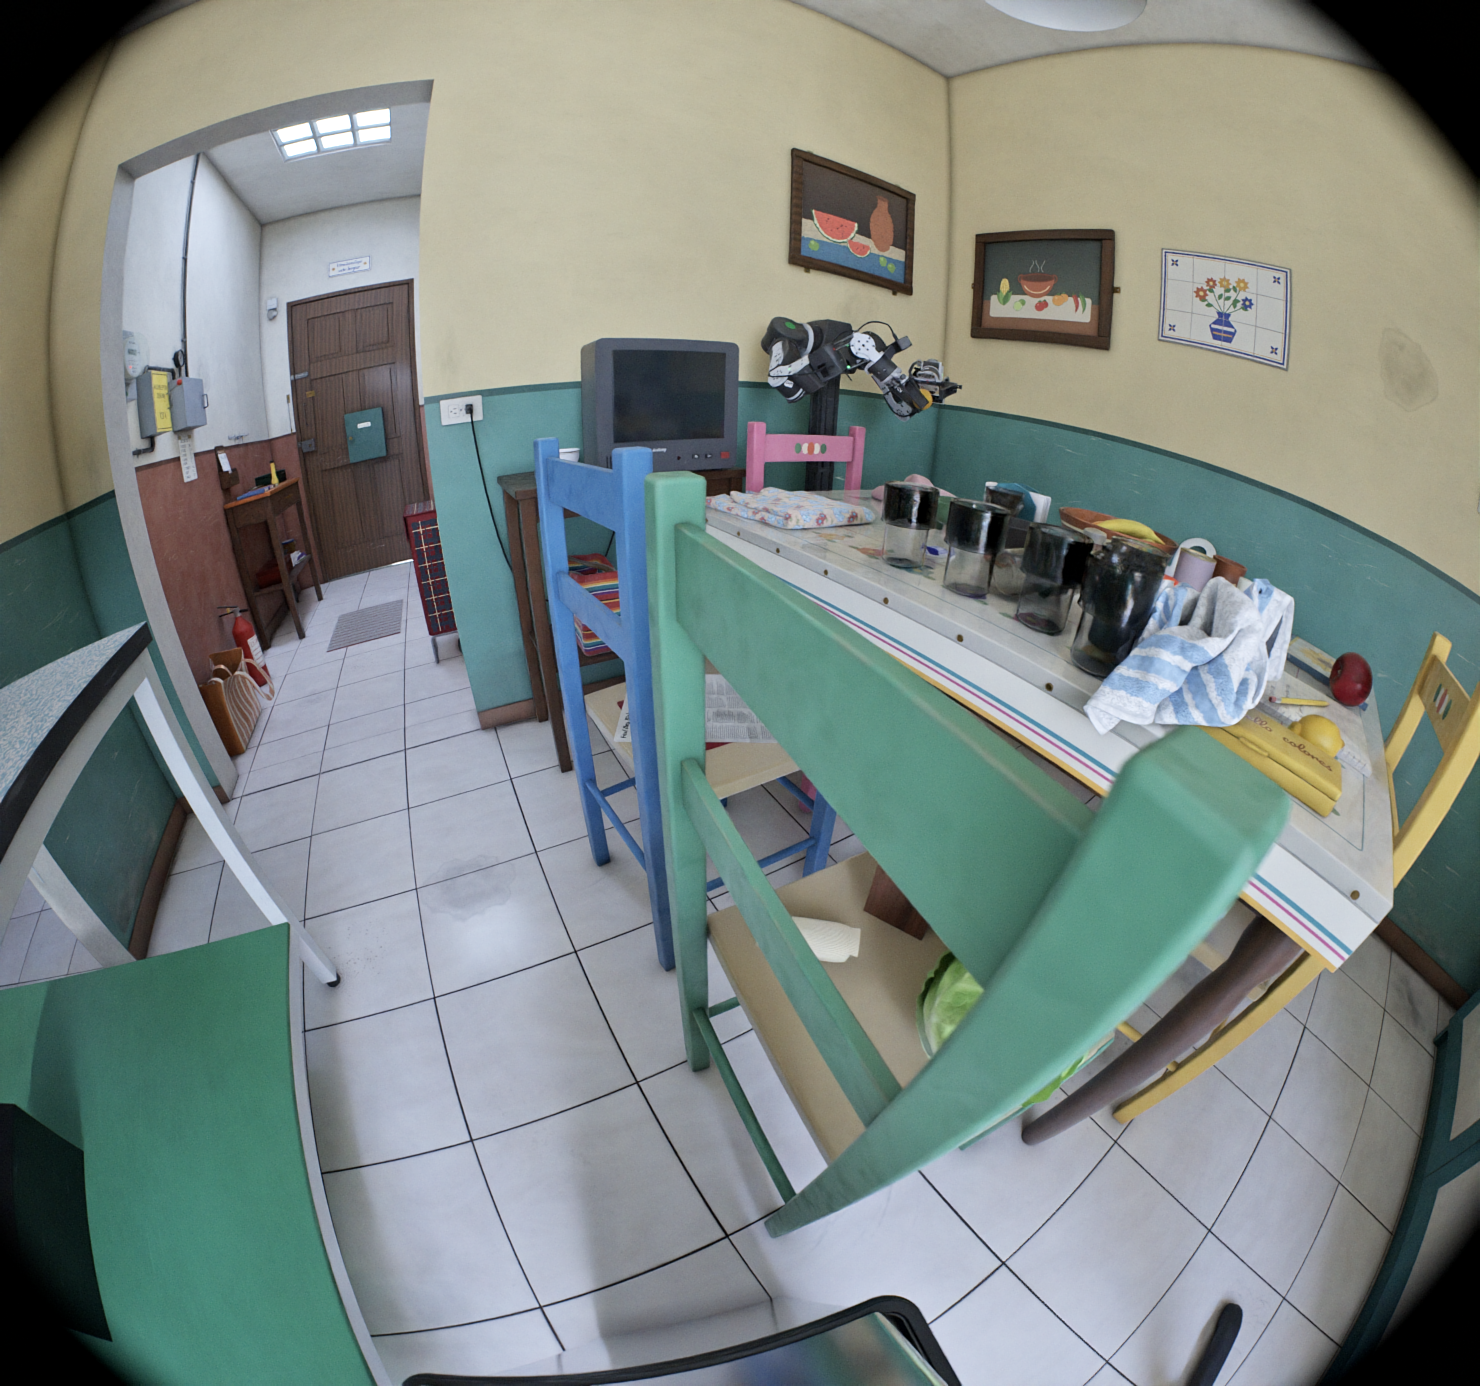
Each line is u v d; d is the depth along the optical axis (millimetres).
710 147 1051
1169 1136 569
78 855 589
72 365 445
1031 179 1143
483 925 1043
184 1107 371
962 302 1665
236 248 1374
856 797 193
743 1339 215
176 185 592
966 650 568
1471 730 172
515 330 1146
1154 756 79
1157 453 1266
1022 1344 319
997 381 1692
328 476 2810
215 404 1574
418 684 1919
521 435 1308
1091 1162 577
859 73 1006
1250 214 596
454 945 989
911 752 158
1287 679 484
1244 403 941
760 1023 484
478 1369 291
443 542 1339
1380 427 572
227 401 1715
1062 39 588
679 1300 454
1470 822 467
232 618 1841
